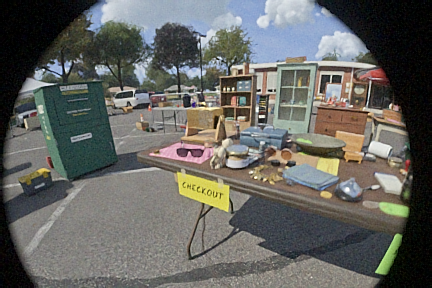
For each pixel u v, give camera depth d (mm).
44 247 1283
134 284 1043
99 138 2651
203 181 766
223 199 737
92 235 1439
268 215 1627
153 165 941
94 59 23718
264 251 1255
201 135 1325
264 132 1006
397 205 462
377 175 635
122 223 1585
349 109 2608
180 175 840
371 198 513
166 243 1359
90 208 1809
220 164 788
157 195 2020
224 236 1409
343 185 518
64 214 1709
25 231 1437
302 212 1641
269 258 1196
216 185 731
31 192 2066
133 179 2429
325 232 1380
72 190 2185
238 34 28013
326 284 976
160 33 30474
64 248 1291
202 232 1458
